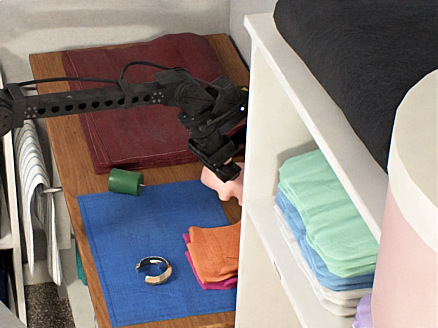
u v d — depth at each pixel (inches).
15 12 114.02
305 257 65.27
